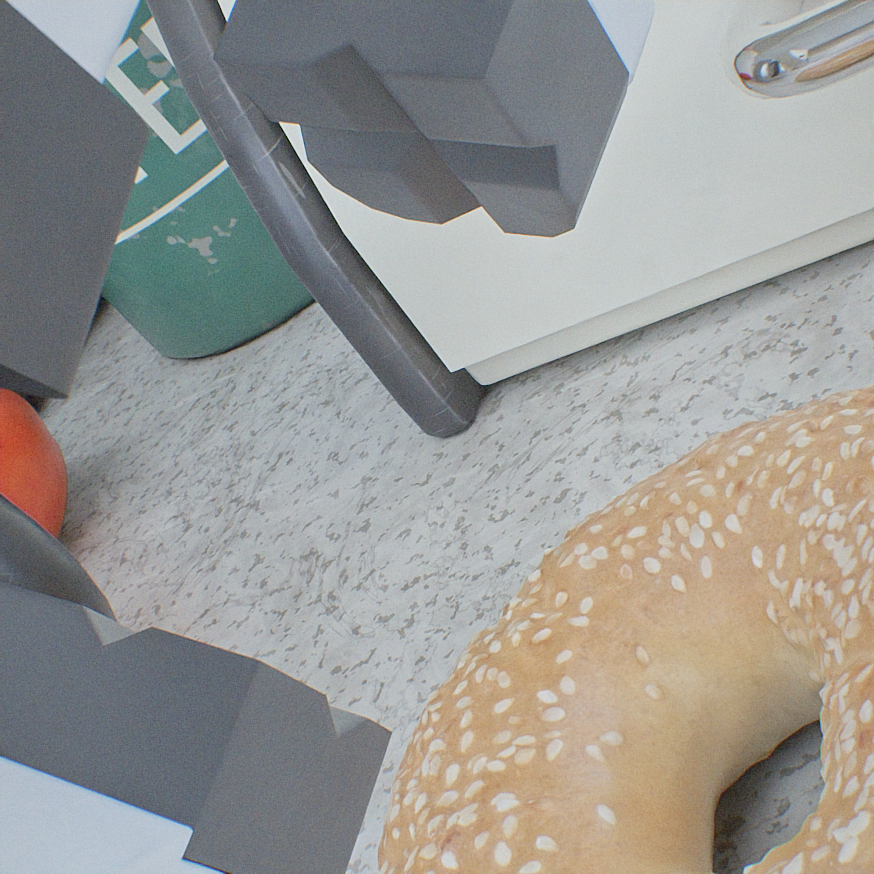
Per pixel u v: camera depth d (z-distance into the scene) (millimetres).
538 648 178
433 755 174
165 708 79
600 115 97
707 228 242
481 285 264
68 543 366
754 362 242
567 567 185
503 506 259
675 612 175
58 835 73
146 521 346
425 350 278
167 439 371
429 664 241
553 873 157
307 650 266
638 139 237
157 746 78
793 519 168
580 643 177
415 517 274
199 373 388
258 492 320
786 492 169
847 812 140
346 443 311
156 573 324
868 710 144
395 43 89
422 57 88
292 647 270
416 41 88
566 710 171
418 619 251
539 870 157
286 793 82
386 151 100
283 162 264
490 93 87
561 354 274
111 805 77
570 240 253
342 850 87
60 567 199
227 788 77
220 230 360
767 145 230
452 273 265
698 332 258
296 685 81
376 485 291
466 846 163
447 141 97
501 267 261
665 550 177
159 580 321
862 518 159
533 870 157
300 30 92
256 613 286
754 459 176
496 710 173
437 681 237
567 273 257
